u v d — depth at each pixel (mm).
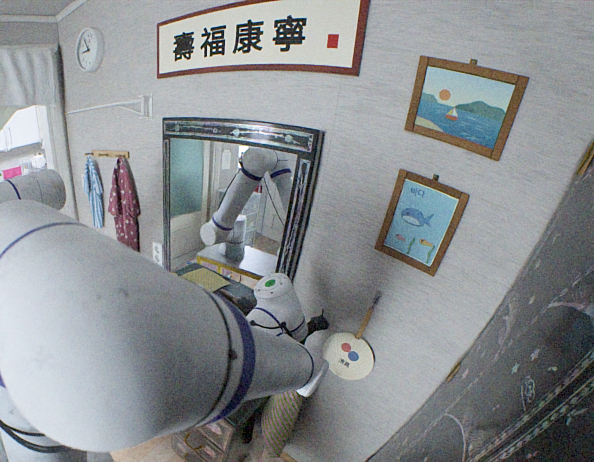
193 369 160
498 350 403
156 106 1004
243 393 235
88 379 124
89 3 857
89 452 924
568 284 227
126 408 134
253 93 721
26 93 1168
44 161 3095
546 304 275
